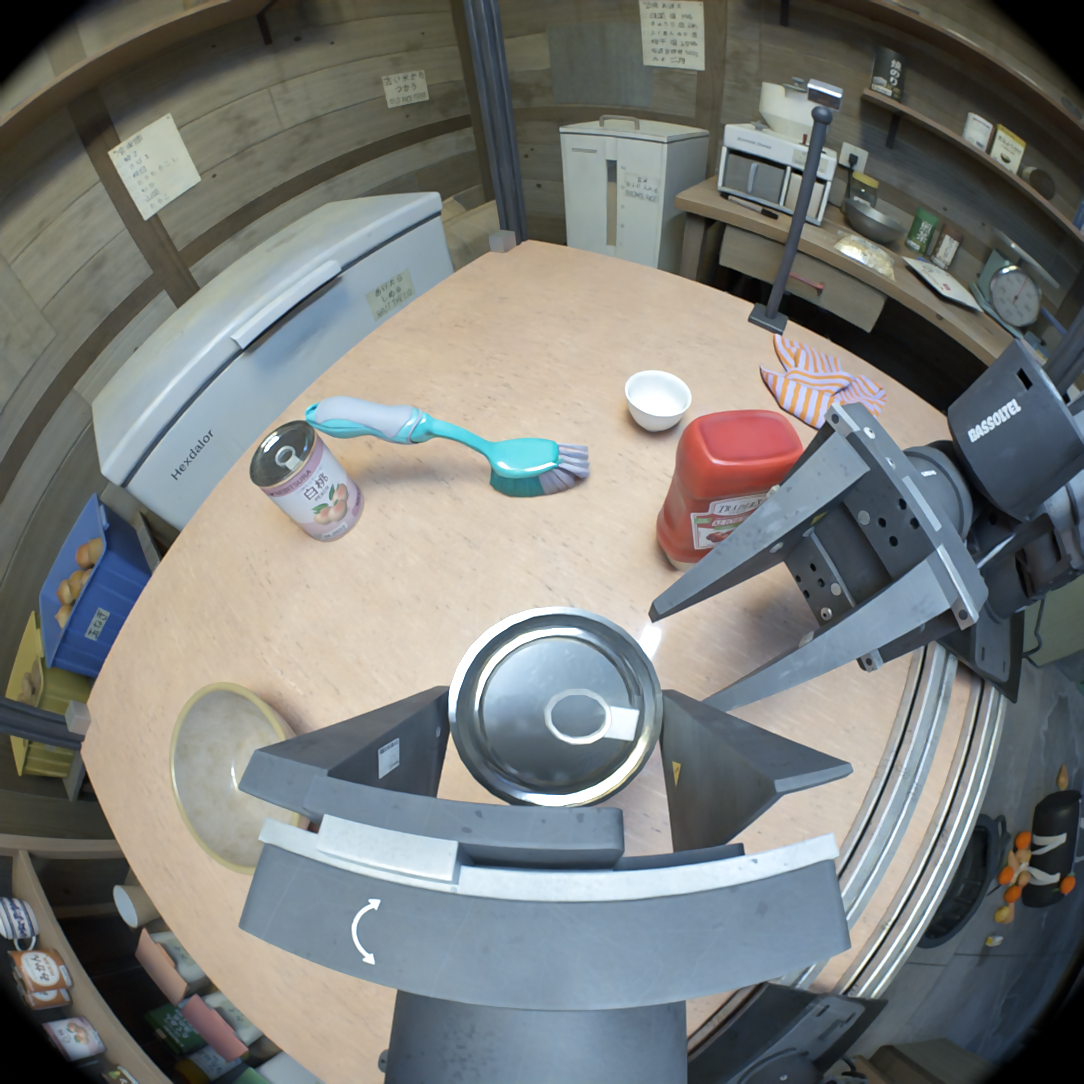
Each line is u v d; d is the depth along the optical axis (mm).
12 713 169
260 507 437
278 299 538
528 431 445
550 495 405
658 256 923
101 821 511
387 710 108
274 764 59
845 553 133
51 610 552
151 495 500
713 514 258
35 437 444
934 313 476
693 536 287
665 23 464
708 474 218
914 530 97
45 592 549
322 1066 115
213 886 228
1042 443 69
